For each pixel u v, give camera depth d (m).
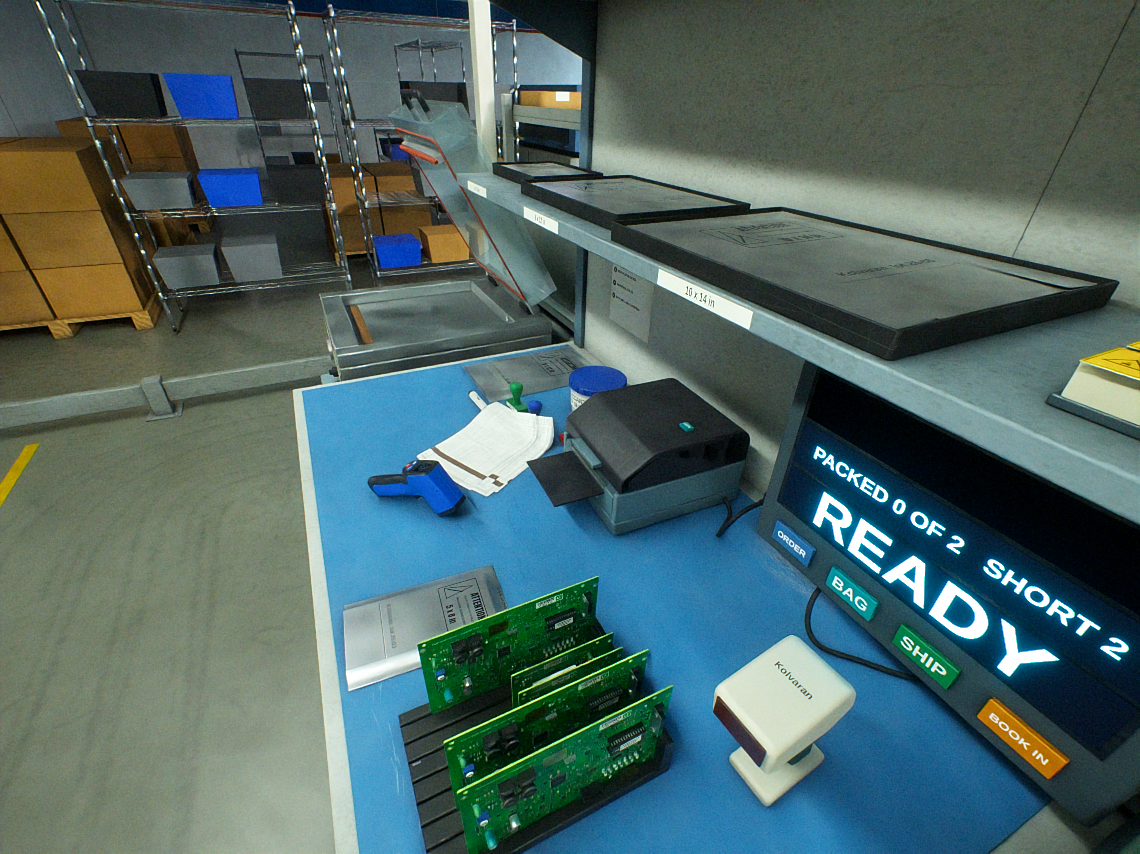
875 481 0.477
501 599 0.720
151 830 1.259
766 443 0.894
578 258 1.336
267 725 1.463
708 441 0.800
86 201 3.358
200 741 1.427
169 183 3.332
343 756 0.554
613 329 1.279
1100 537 0.341
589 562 0.784
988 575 0.408
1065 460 0.275
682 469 0.809
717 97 0.827
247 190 3.522
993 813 0.521
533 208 0.811
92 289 3.578
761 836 0.500
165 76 3.095
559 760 0.452
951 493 0.419
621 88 1.042
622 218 0.671
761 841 0.496
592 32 1.067
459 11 12.788
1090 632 0.358
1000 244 0.537
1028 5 0.481
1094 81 0.454
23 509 2.183
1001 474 0.384
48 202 3.289
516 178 1.022
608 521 0.829
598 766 0.495
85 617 1.750
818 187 0.703
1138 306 0.459
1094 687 0.363
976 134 0.535
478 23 1.704
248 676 1.583
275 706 1.508
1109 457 0.266
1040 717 0.400
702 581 0.757
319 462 0.981
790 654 0.467
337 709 0.595
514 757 0.498
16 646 1.660
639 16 0.950
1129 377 0.277
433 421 1.110
